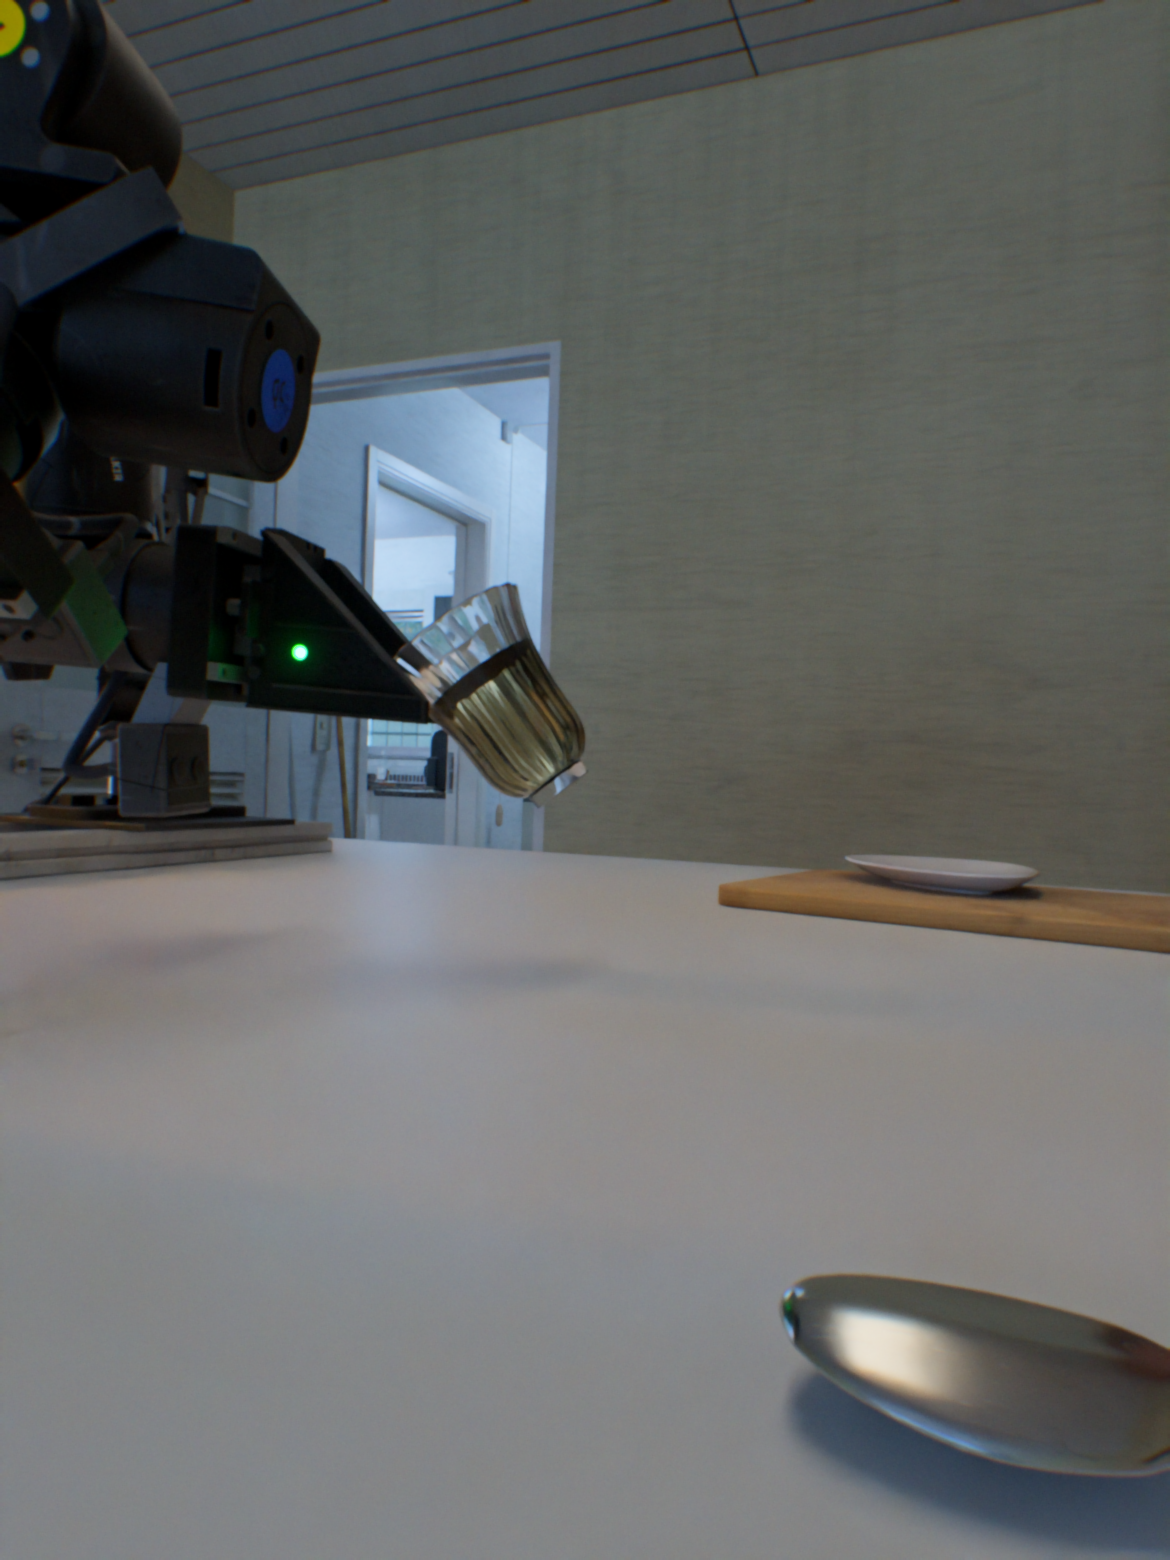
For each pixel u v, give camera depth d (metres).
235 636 0.455
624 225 2.681
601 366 2.702
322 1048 0.328
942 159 2.392
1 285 0.316
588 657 2.711
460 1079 0.300
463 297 2.855
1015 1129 0.273
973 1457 0.138
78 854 0.803
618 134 2.688
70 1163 0.227
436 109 2.724
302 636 0.452
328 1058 0.317
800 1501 0.129
